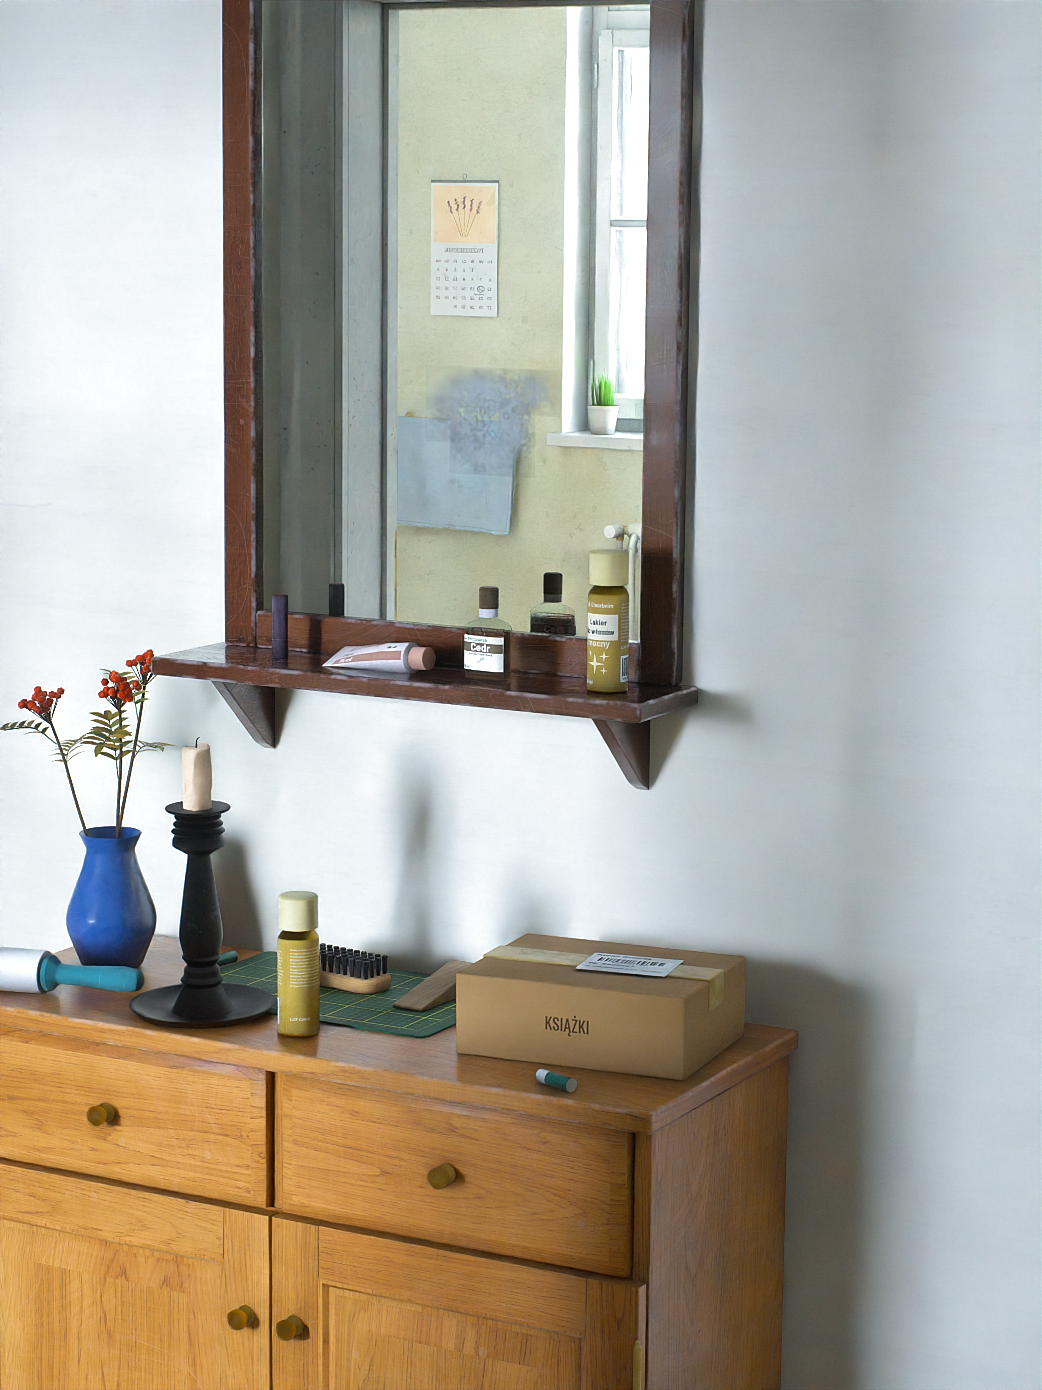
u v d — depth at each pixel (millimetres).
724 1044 3359
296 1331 3378
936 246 3272
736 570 3434
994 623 3299
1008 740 3309
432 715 3646
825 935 3443
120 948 3651
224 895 3823
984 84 3223
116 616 3843
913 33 3252
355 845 3722
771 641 3425
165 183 3722
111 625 3849
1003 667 3301
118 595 3838
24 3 3784
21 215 3829
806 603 3399
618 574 3389
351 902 3736
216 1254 3421
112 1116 3465
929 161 3263
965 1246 3413
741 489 3418
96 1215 3494
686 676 3481
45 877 3952
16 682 3931
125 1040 3432
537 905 3613
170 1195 3447
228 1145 3397
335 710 3709
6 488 3897
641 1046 3251
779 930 3469
